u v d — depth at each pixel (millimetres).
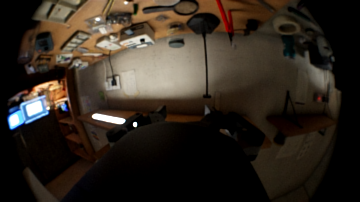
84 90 724
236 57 331
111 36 248
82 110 853
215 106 415
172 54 409
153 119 86
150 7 161
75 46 210
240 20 187
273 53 255
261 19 137
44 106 611
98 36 231
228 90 383
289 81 252
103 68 558
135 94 527
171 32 264
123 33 245
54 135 898
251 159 55
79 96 803
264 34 242
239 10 141
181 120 399
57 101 775
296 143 282
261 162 410
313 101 174
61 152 980
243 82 352
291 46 136
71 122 858
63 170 873
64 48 174
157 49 421
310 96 186
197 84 418
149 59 447
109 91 593
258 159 413
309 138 212
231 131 97
